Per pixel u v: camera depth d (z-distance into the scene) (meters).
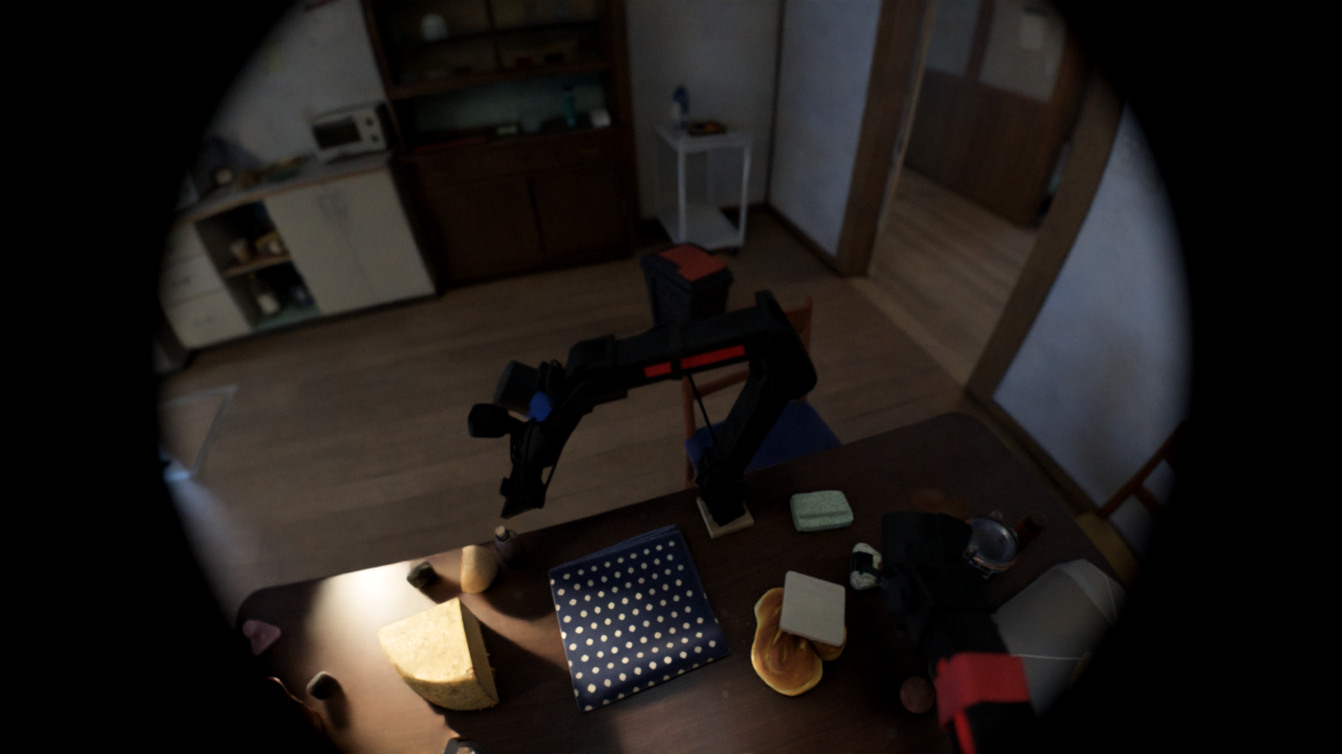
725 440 0.673
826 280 2.825
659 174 3.243
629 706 0.598
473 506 1.685
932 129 4.030
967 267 2.921
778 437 1.300
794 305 2.627
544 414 0.570
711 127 2.667
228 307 2.306
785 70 2.923
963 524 0.510
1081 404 1.511
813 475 0.885
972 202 3.771
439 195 2.483
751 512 0.829
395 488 1.746
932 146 4.086
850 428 1.922
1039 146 3.063
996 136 3.406
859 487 0.860
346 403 2.116
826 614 0.590
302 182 2.057
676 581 0.729
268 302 2.475
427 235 2.595
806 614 0.587
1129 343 1.295
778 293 2.728
